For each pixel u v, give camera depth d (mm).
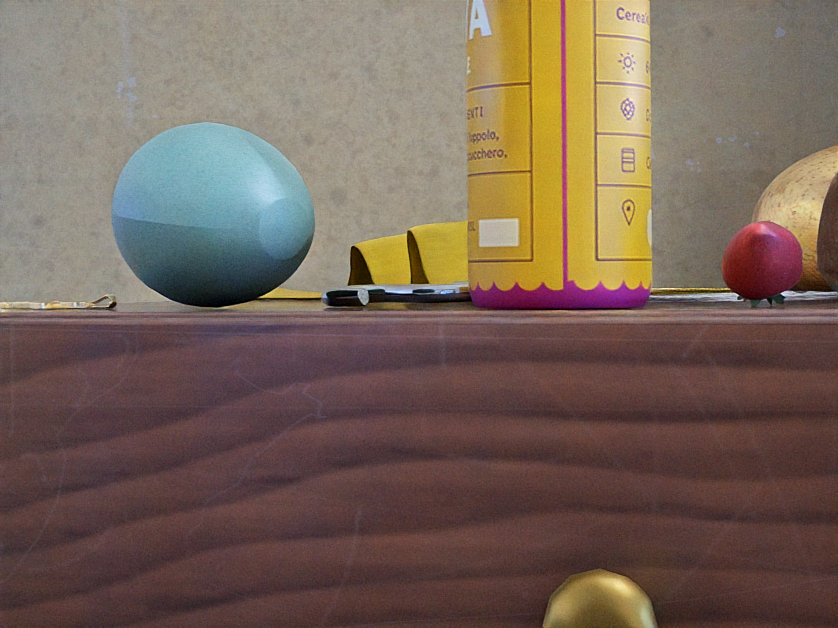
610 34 558
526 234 558
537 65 556
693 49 880
